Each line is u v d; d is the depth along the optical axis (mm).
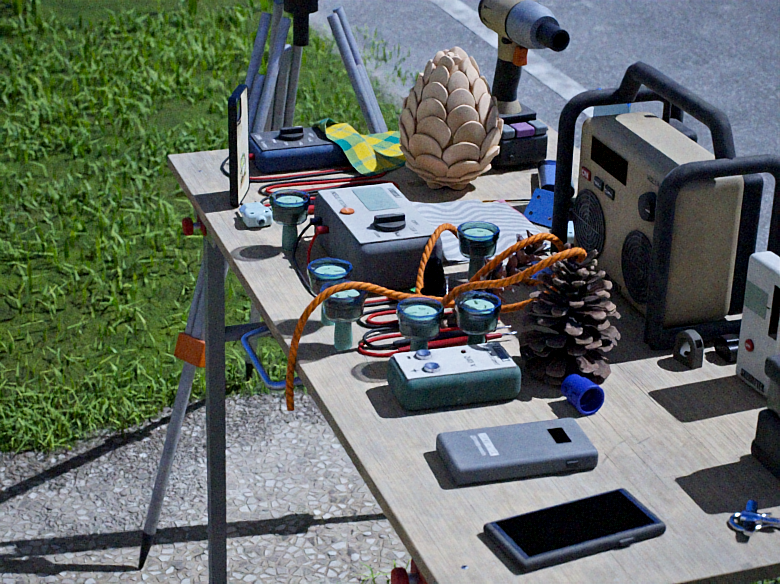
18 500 3040
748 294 1773
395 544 2936
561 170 2040
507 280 1790
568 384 1749
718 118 1813
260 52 2717
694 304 1888
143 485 3097
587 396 1755
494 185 2339
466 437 1649
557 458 1621
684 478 1628
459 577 1467
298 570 2857
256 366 1910
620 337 1909
